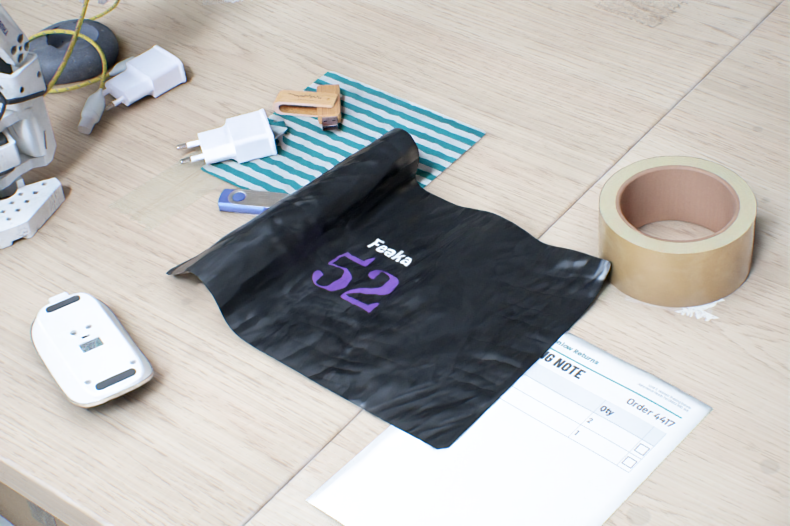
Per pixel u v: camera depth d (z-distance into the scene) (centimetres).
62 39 129.4
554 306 102.4
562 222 109.5
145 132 120.9
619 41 126.8
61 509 93.8
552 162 114.9
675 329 100.5
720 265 100.3
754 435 93.2
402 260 107.0
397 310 102.7
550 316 101.7
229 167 116.6
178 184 115.6
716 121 117.6
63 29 127.4
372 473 92.4
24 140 113.0
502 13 131.2
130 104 124.0
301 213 105.0
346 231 108.5
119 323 102.9
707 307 101.9
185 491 92.4
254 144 115.9
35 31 133.3
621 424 94.3
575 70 124.0
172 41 130.8
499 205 111.4
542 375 98.0
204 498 91.9
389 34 129.7
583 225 109.1
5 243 110.8
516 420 95.1
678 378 97.1
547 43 127.2
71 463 94.7
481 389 97.0
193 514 91.0
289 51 128.6
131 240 110.8
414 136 118.2
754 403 95.2
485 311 102.5
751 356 98.3
